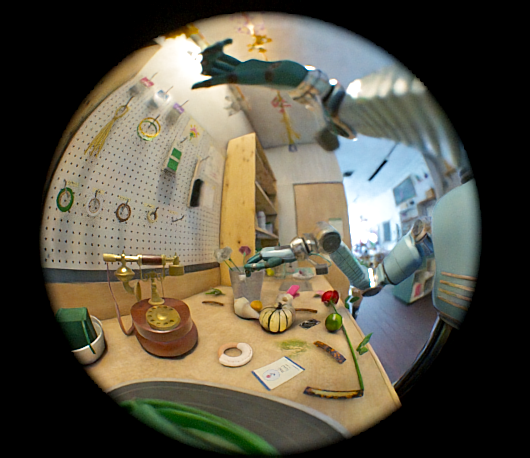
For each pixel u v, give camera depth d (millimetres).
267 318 289
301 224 1789
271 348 219
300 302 487
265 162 1204
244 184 778
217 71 50
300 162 1851
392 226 2642
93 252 120
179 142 381
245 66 54
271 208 1319
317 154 1769
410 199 1572
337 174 1643
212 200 711
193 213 566
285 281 863
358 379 60
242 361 162
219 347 212
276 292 642
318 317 340
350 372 87
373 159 1725
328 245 265
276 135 1716
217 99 648
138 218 293
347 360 123
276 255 299
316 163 1761
